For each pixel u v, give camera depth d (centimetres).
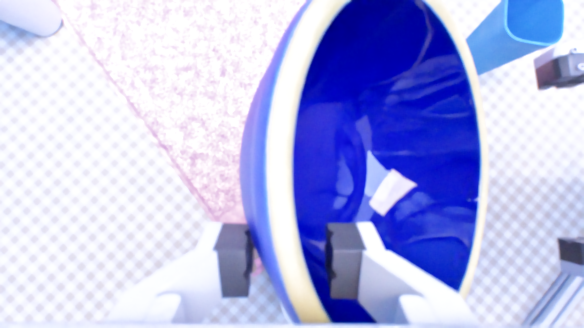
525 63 40.4
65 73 37.5
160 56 37.8
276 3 39.3
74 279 34.8
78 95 37.2
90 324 5.1
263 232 7.0
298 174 14.5
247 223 9.5
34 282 34.5
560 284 36.3
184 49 38.1
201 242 8.6
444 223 15.9
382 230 16.6
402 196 17.2
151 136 36.6
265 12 39.1
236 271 8.5
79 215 35.6
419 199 16.8
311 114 15.0
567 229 38.0
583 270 11.6
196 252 8.1
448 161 16.4
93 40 37.7
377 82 15.6
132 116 37.2
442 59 14.2
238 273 8.5
